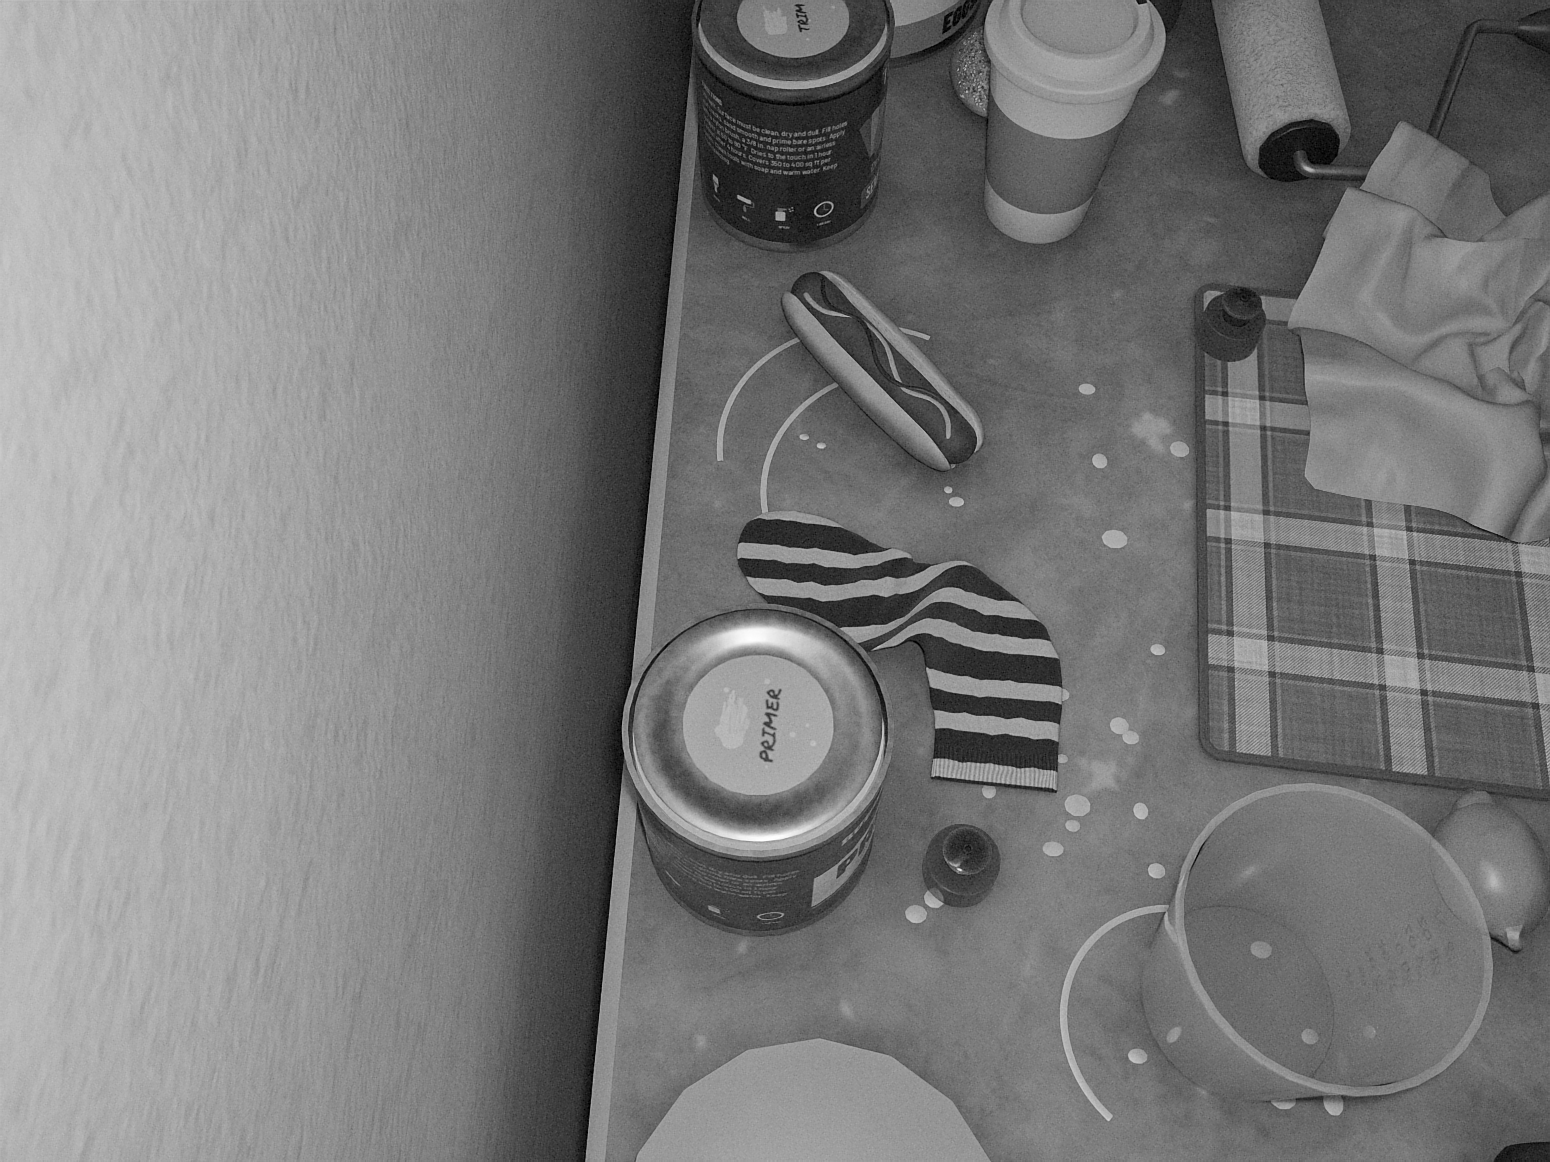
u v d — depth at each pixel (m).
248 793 0.323
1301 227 0.857
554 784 0.742
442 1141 0.523
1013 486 0.769
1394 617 0.728
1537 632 0.724
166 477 0.275
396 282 0.424
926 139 0.890
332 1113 0.392
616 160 0.888
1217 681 0.711
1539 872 0.622
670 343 0.824
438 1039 0.511
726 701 0.573
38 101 0.225
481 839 0.570
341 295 0.375
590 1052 0.921
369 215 0.396
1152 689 0.713
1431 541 0.750
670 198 1.235
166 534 0.276
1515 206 0.865
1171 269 0.841
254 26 0.310
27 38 0.221
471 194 0.513
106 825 0.256
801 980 0.645
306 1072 0.369
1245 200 0.867
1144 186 0.872
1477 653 0.719
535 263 0.638
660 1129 0.570
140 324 0.262
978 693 0.709
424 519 0.466
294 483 0.345
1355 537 0.751
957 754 0.693
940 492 0.767
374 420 0.408
